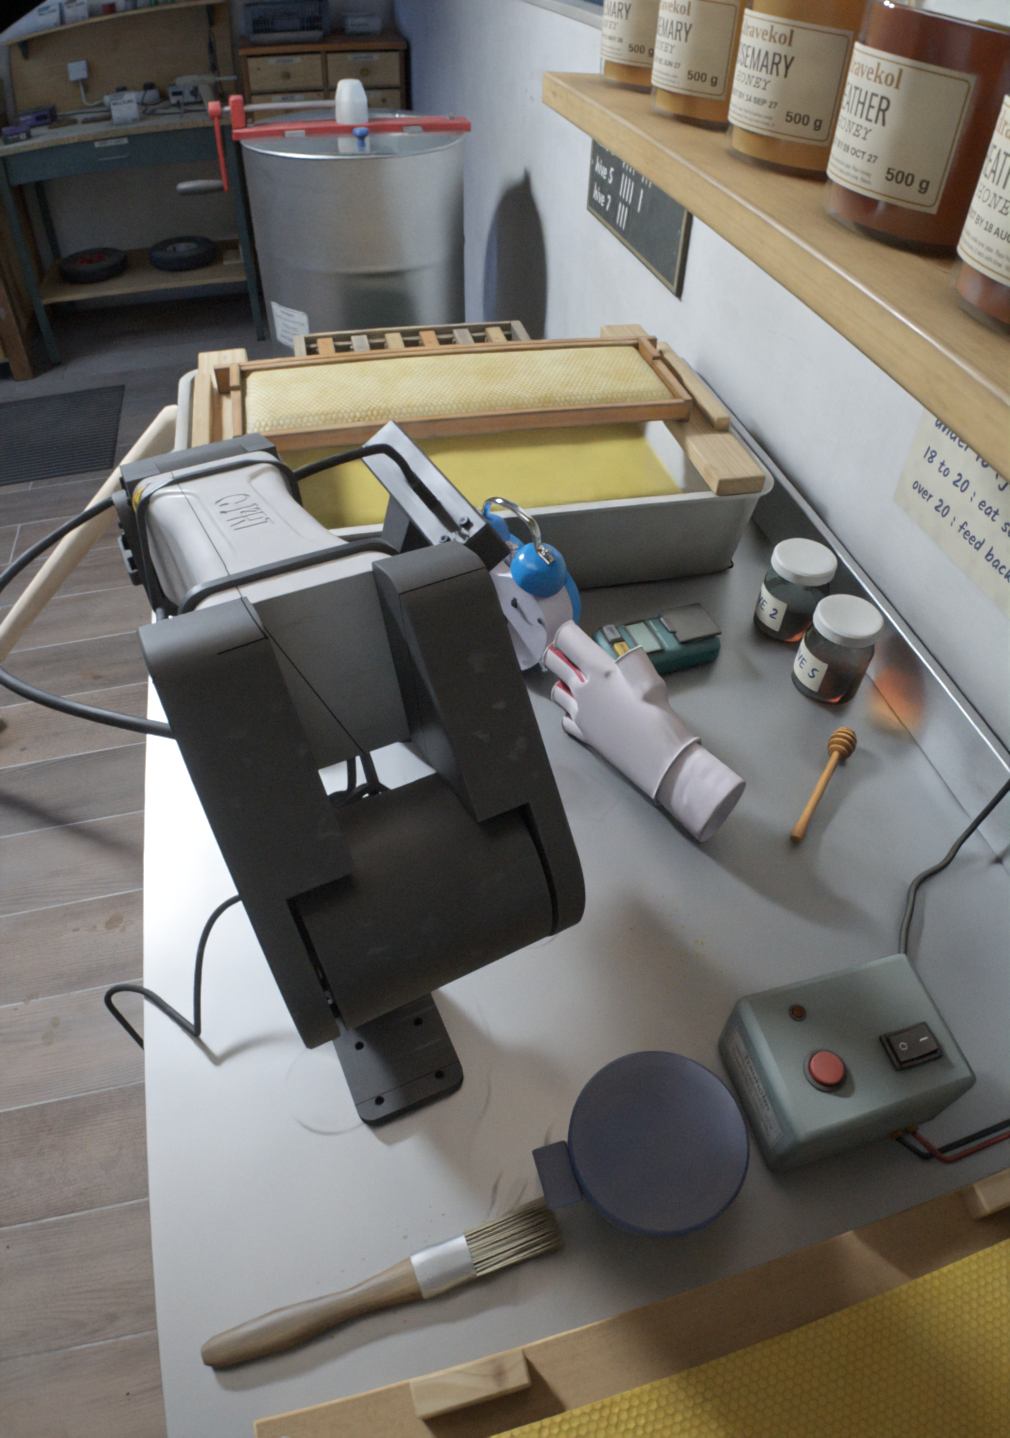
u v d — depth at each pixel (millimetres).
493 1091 536
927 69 273
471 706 226
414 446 460
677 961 607
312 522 277
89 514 401
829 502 884
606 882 645
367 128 1326
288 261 1473
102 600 2079
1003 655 686
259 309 3005
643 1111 473
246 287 3398
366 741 257
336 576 229
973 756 700
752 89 368
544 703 762
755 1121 518
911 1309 443
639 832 678
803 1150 470
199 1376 418
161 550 334
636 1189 446
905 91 282
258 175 1379
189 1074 523
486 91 1808
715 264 1004
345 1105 522
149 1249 1184
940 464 708
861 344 299
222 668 197
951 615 738
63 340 3044
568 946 607
